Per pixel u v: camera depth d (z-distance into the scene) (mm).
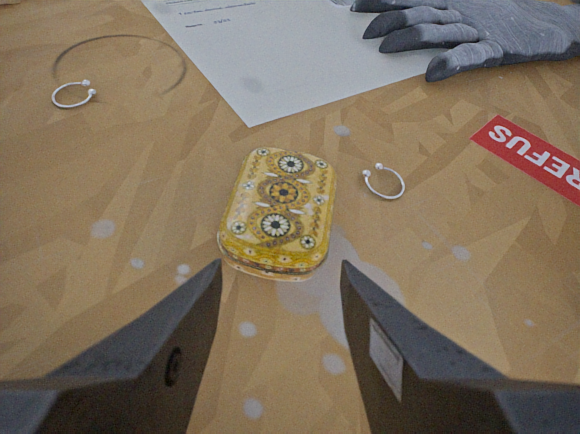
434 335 84
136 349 77
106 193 173
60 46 238
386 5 302
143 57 242
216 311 115
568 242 189
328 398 131
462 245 179
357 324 104
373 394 95
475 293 164
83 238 157
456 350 79
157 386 78
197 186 182
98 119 202
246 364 134
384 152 214
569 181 217
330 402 130
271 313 147
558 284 172
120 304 142
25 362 126
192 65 243
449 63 251
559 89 282
